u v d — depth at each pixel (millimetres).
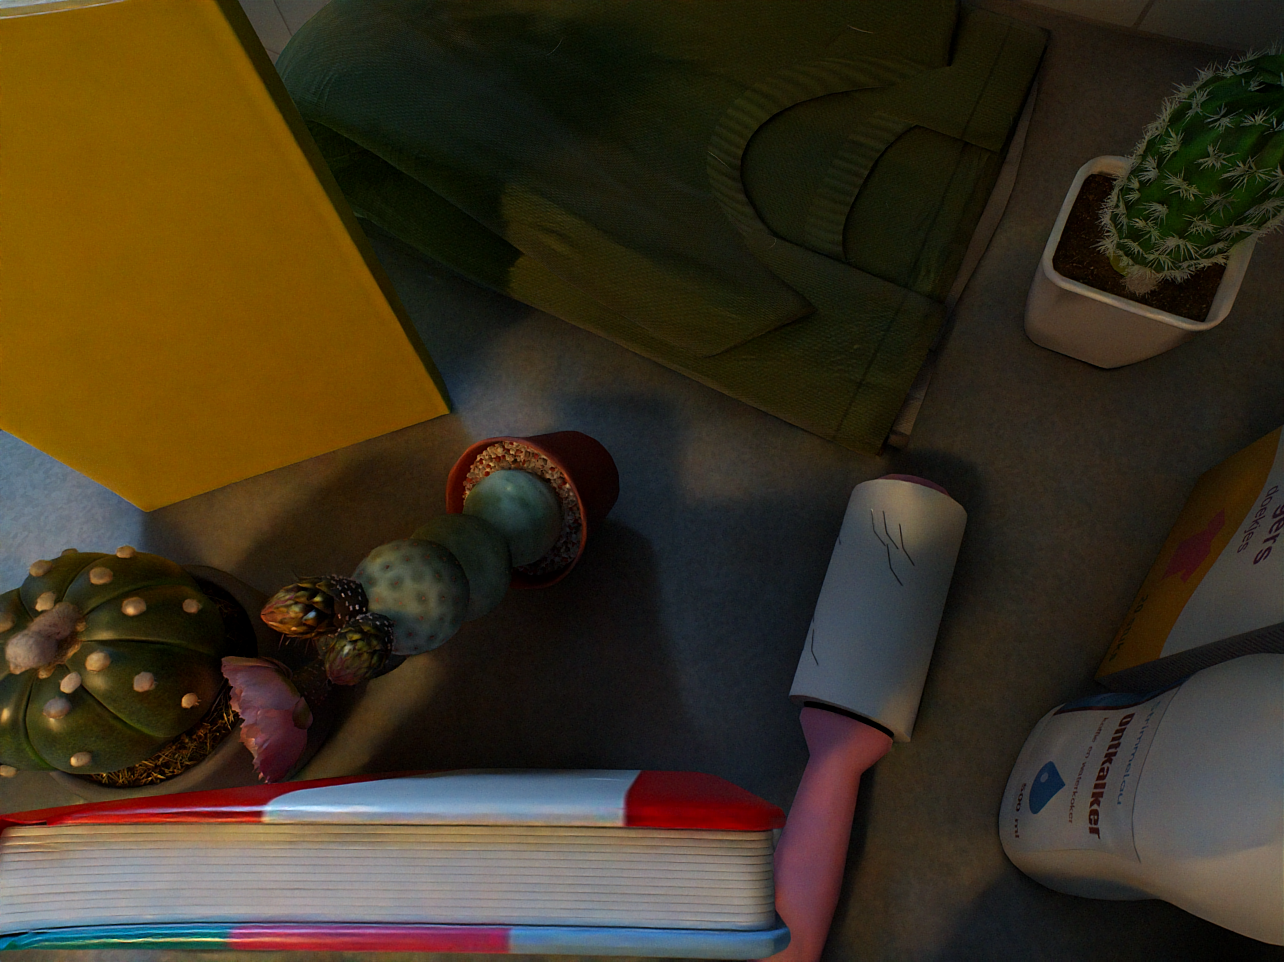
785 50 467
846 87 468
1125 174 349
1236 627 287
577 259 399
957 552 365
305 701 291
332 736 382
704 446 425
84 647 264
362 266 321
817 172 461
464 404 439
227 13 225
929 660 349
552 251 402
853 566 355
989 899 349
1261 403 422
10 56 219
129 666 263
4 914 174
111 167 251
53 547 419
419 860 174
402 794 182
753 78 468
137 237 275
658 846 174
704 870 173
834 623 348
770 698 380
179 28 223
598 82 463
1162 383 428
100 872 176
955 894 350
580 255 397
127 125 241
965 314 446
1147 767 258
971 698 377
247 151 261
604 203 403
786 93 468
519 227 400
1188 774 236
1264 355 431
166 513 423
